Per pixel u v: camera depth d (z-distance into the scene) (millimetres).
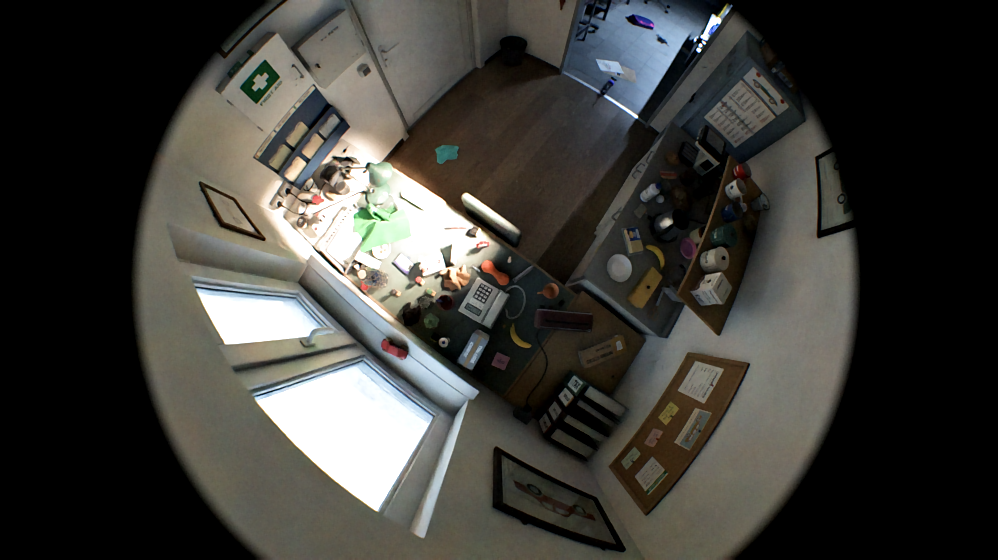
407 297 1632
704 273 998
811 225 600
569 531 542
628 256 1489
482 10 1769
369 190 1670
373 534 285
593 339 1611
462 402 1233
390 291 1635
